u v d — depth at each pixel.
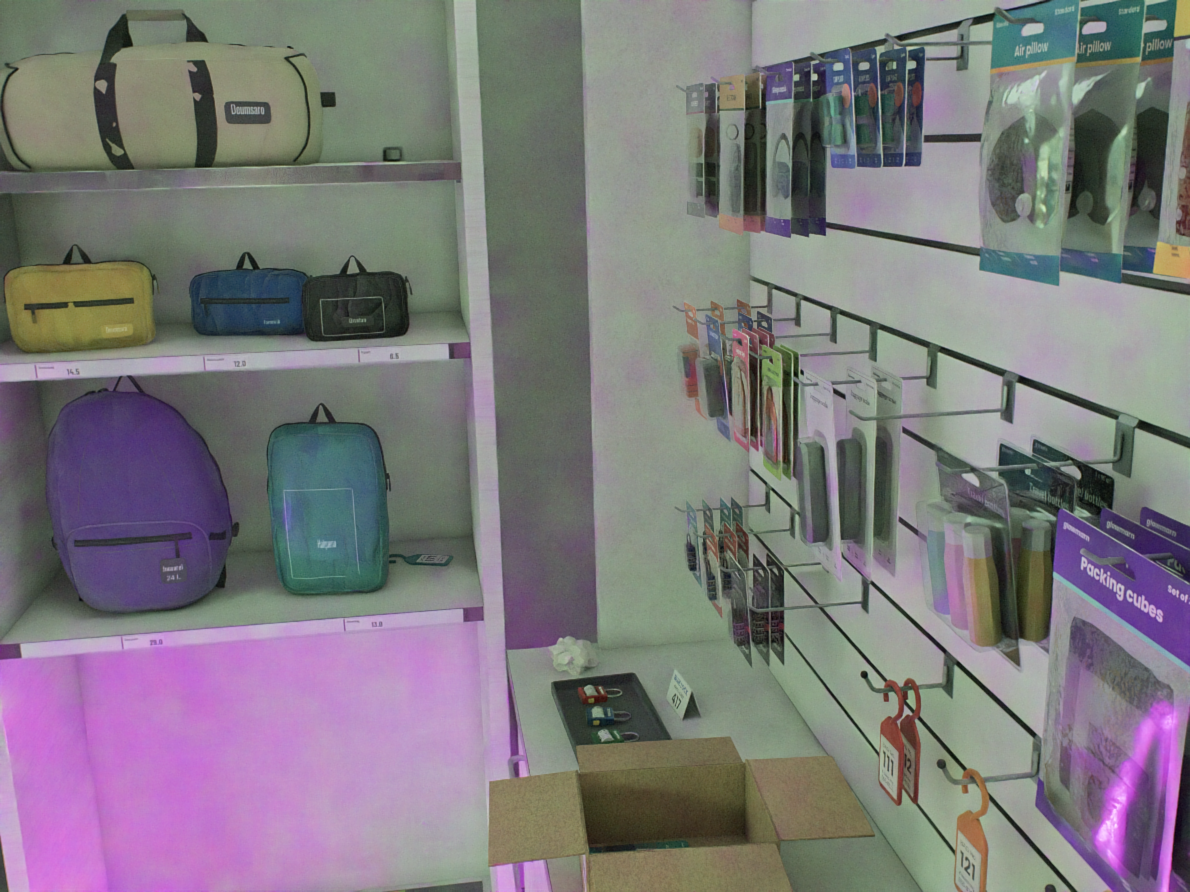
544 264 2.540
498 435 2.613
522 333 2.568
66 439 2.138
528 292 2.549
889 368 1.489
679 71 1.990
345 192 2.426
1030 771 1.174
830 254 1.677
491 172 2.479
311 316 2.134
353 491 2.235
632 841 1.597
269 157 2.038
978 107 1.217
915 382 1.413
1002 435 1.207
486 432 2.134
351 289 2.140
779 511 1.998
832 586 1.753
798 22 1.755
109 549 2.151
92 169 2.000
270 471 2.238
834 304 1.673
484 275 2.068
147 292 2.141
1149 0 0.930
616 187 2.020
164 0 2.294
